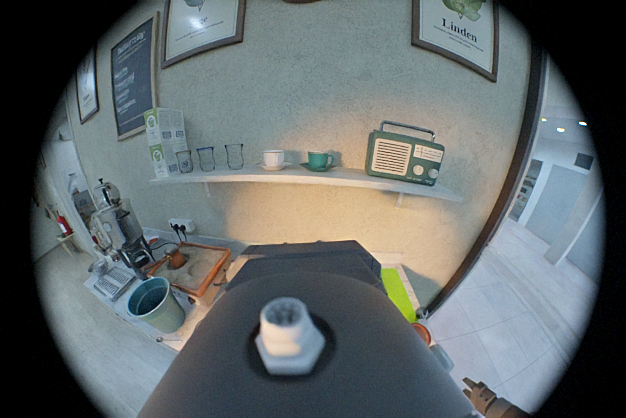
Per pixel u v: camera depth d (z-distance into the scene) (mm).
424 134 452
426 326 443
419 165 380
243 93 414
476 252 659
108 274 428
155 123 316
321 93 416
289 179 381
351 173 445
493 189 513
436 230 656
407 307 521
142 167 547
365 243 715
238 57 341
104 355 476
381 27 272
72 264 1005
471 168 485
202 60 330
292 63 363
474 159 463
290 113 455
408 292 587
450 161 487
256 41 314
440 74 327
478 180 505
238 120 465
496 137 394
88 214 1997
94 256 1301
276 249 111
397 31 271
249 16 256
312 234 705
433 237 678
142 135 460
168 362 718
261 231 713
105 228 370
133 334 772
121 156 503
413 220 637
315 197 612
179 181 389
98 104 308
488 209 569
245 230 716
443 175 520
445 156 480
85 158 470
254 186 599
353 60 349
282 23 281
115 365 474
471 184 520
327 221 666
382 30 277
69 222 935
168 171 411
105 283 392
